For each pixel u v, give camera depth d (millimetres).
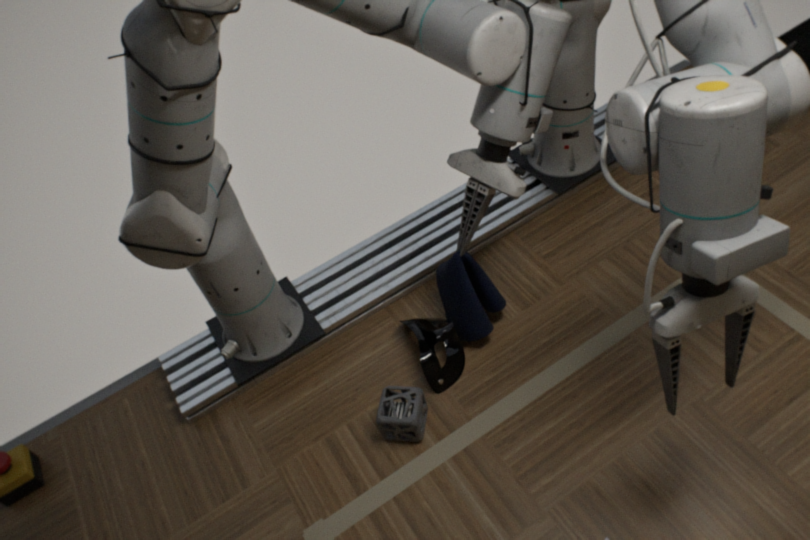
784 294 1180
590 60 1245
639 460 1026
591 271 1288
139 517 1106
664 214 710
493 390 1151
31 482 1157
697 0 735
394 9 867
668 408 842
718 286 737
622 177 1446
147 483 1146
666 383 814
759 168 654
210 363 1246
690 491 983
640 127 714
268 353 1217
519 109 960
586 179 1438
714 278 670
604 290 1253
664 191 696
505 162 1037
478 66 873
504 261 1344
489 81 898
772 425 1027
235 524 1069
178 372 1245
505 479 1043
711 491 978
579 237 1352
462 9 881
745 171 642
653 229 1333
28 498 1166
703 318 755
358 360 1242
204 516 1088
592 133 1381
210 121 827
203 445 1177
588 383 1129
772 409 1044
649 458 1026
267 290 1158
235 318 1154
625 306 1221
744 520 944
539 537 976
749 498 962
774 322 1146
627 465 1024
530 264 1327
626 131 742
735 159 633
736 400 1064
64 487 1169
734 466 996
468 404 1142
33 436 1257
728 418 1047
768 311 1163
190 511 1098
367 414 1162
